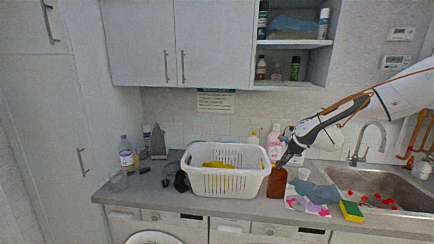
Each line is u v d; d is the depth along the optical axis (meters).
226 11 0.869
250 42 0.896
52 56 0.811
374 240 0.845
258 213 0.851
